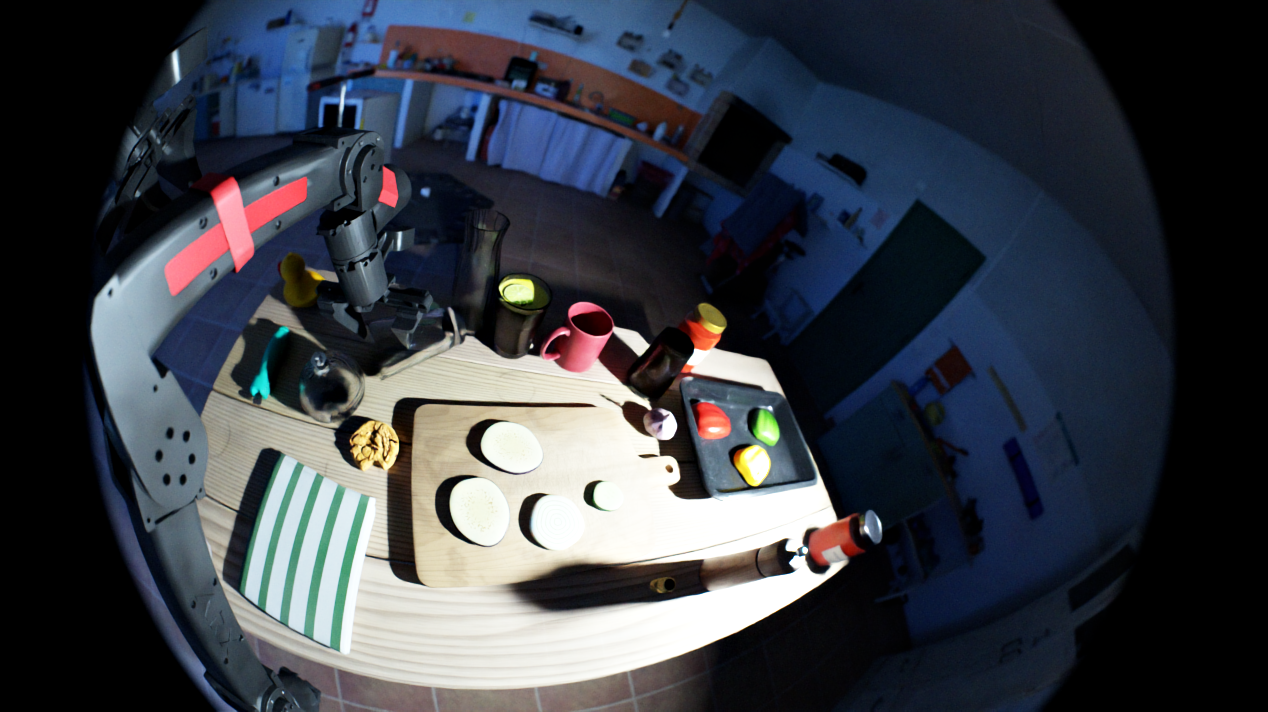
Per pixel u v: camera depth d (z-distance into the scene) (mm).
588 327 573
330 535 199
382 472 293
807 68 2566
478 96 2861
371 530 242
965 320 1455
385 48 1873
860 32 1165
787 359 2955
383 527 253
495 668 203
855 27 1146
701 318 591
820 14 1279
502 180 2868
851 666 927
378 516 257
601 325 555
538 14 2042
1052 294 732
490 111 2737
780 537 487
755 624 1060
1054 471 566
